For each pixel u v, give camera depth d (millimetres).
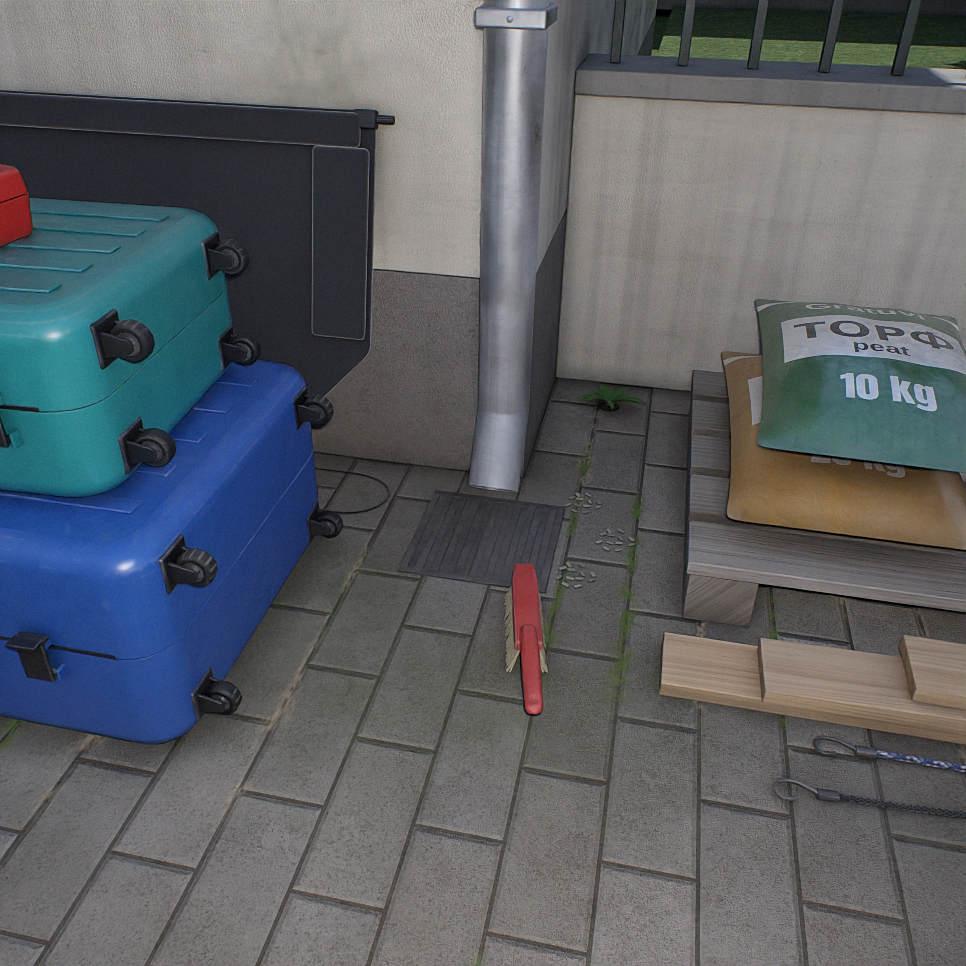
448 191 1280
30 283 873
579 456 1586
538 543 1364
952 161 1478
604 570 1316
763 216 1588
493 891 886
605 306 1741
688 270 1669
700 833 944
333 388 1503
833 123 1485
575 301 1749
